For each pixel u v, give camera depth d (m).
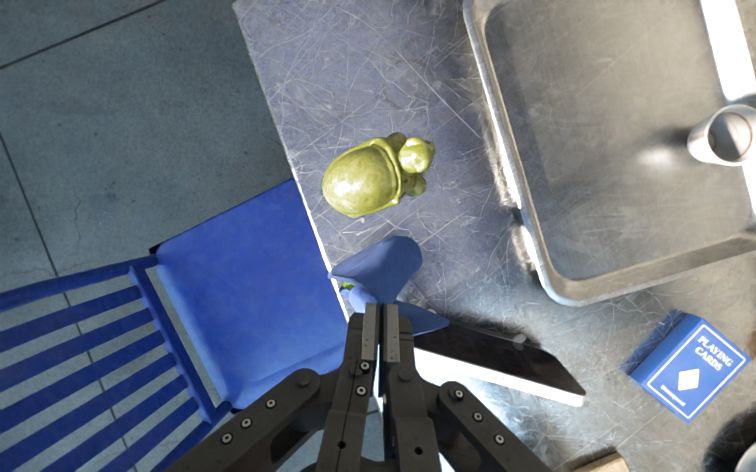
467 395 0.129
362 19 0.379
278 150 1.093
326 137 0.389
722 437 0.392
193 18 1.078
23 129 1.125
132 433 1.178
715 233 0.374
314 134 0.390
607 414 0.396
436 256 0.393
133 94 1.102
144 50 1.091
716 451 0.393
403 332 0.160
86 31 1.095
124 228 1.131
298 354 0.723
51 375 1.177
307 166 0.392
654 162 0.372
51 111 1.117
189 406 0.651
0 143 1.132
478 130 0.381
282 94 0.388
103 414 1.178
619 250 0.379
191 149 1.105
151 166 1.115
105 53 1.097
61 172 1.129
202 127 1.099
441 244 0.391
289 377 0.128
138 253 1.136
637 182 0.374
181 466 0.099
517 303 0.392
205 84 1.090
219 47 1.080
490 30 0.370
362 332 0.158
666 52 0.364
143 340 0.626
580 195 0.377
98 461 1.190
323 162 0.391
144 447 0.559
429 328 0.200
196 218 1.119
